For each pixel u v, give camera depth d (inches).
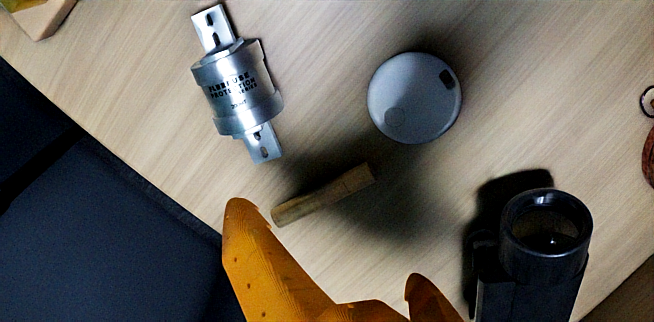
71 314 32.57
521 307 7.32
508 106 7.98
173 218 50.86
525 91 7.85
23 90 46.16
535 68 7.68
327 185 8.45
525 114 8.02
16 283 30.51
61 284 33.94
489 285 7.24
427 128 7.90
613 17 7.18
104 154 48.73
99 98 8.30
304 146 8.48
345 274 9.55
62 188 41.68
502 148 8.30
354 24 7.59
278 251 5.16
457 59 7.72
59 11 7.07
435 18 7.47
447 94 7.65
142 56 7.95
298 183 8.77
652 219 8.76
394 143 8.37
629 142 8.09
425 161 8.48
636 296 8.81
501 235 7.24
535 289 6.94
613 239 8.99
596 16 7.21
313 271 9.56
